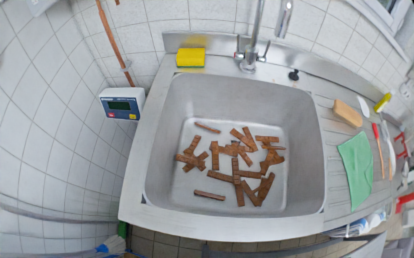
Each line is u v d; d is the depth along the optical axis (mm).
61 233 385
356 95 528
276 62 552
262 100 617
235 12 411
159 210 359
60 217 416
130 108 643
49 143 411
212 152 693
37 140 338
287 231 325
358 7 163
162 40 546
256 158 700
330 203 347
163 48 584
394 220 669
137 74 733
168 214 356
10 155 182
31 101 285
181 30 501
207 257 715
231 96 626
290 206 561
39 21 177
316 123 472
